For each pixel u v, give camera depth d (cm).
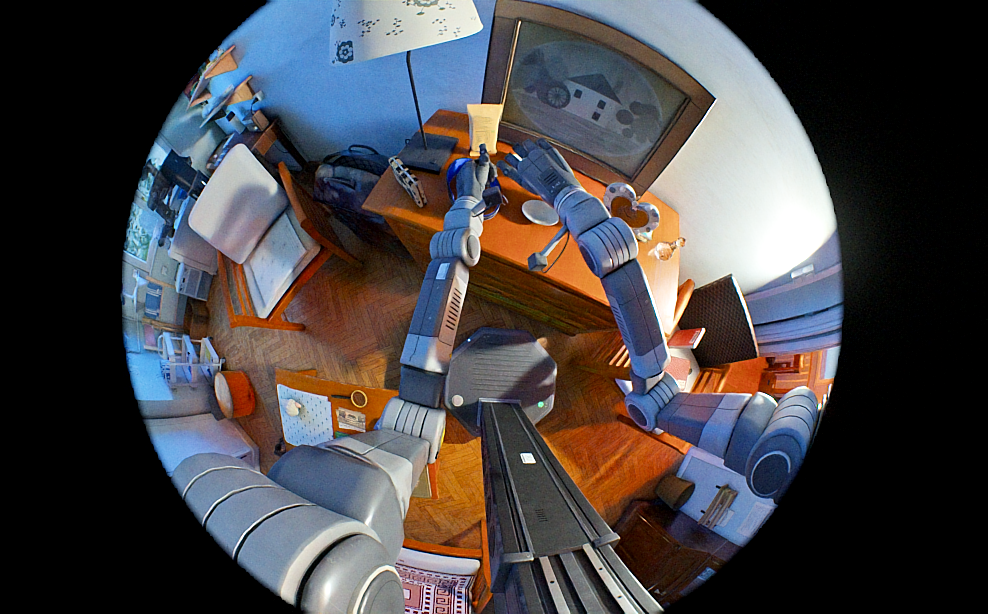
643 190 49.5
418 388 29.9
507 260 50.5
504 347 94.7
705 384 69.7
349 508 6.3
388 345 117.0
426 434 25.9
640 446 108.6
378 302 120.9
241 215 60.8
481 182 40.7
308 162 110.5
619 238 24.5
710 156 30.3
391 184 52.8
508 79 38.0
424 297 32.9
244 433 92.1
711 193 39.8
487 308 122.5
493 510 24.5
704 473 73.7
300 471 7.2
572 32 20.9
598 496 101.4
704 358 75.1
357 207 73.4
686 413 20.5
